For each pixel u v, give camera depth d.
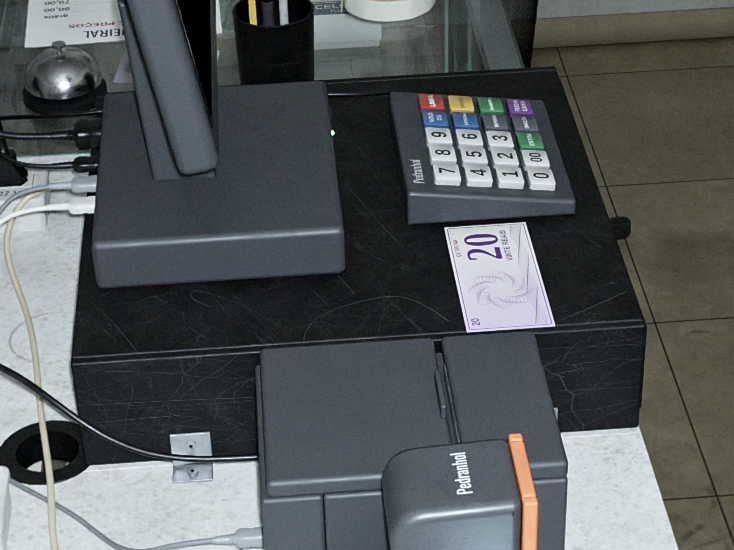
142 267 1.375
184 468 1.368
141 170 1.448
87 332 1.347
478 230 1.446
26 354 1.495
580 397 1.369
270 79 1.787
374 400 1.208
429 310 1.359
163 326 1.351
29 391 1.454
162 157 1.421
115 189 1.425
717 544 2.670
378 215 1.470
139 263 1.373
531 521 1.035
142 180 1.435
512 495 1.035
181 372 1.327
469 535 1.038
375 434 1.179
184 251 1.370
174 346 1.330
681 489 2.772
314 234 1.371
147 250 1.367
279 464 1.156
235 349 1.325
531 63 3.924
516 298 1.367
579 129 3.684
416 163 1.471
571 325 1.339
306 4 1.803
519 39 3.963
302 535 1.167
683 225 3.380
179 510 1.332
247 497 1.342
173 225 1.379
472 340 1.260
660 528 1.303
